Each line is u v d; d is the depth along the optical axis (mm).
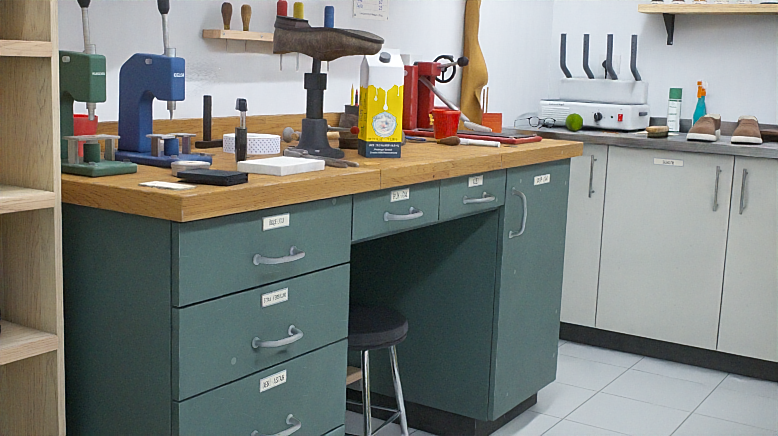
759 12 3705
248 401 1815
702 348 3665
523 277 2849
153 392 1683
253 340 1803
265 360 1844
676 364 3703
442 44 3517
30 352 1662
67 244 1768
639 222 3684
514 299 2812
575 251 3845
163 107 2380
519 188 2749
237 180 1714
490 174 2579
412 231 2860
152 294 1656
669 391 3385
